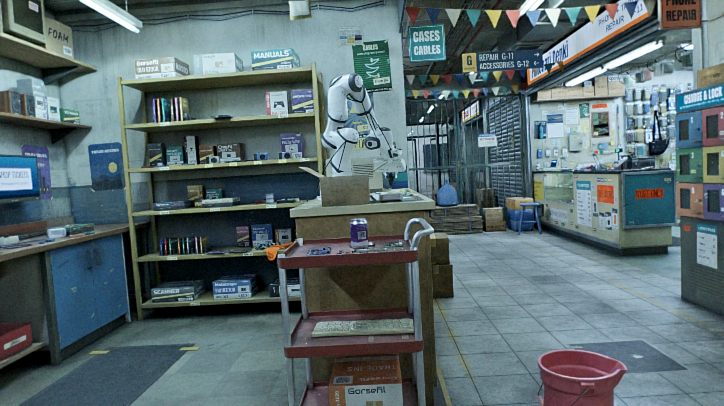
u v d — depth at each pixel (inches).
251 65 158.38
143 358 115.48
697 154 125.33
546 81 266.86
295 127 159.36
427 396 83.83
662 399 80.88
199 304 147.57
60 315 115.99
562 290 154.53
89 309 127.84
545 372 72.40
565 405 70.71
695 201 127.28
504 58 201.72
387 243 75.43
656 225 200.12
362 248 70.89
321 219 82.26
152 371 106.91
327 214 81.78
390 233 82.10
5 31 122.83
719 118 116.21
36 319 114.02
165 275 163.87
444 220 299.26
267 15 157.16
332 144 107.89
